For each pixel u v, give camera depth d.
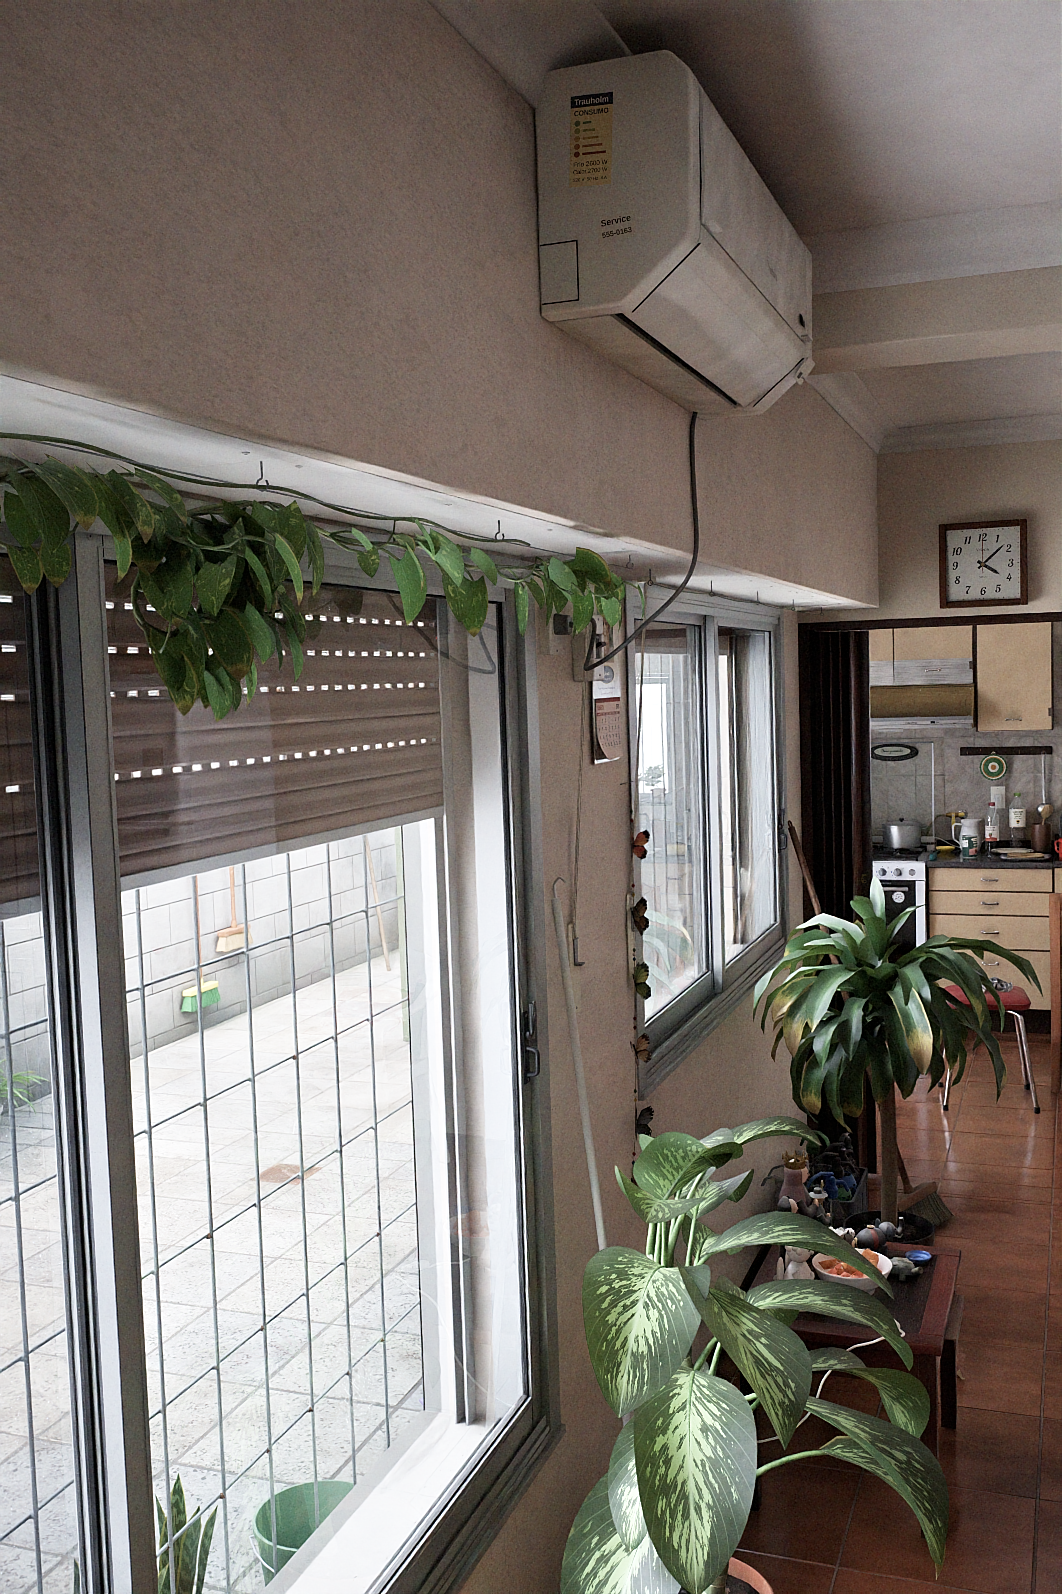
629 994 3.255
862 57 1.965
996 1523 3.189
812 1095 4.053
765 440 3.275
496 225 1.763
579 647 2.888
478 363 1.708
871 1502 3.285
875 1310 2.528
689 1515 2.093
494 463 1.753
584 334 2.015
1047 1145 5.687
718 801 4.109
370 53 1.450
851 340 2.835
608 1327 2.109
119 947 1.543
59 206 1.006
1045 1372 3.864
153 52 1.109
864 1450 2.432
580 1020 2.935
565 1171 2.846
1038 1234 4.801
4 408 1.130
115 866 1.537
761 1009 4.600
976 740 7.878
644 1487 2.085
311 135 1.338
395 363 1.500
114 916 1.537
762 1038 4.613
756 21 1.846
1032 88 2.089
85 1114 1.531
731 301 2.111
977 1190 5.224
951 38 1.915
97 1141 1.529
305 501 1.749
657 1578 2.158
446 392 1.621
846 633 5.234
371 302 1.450
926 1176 5.385
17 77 0.967
